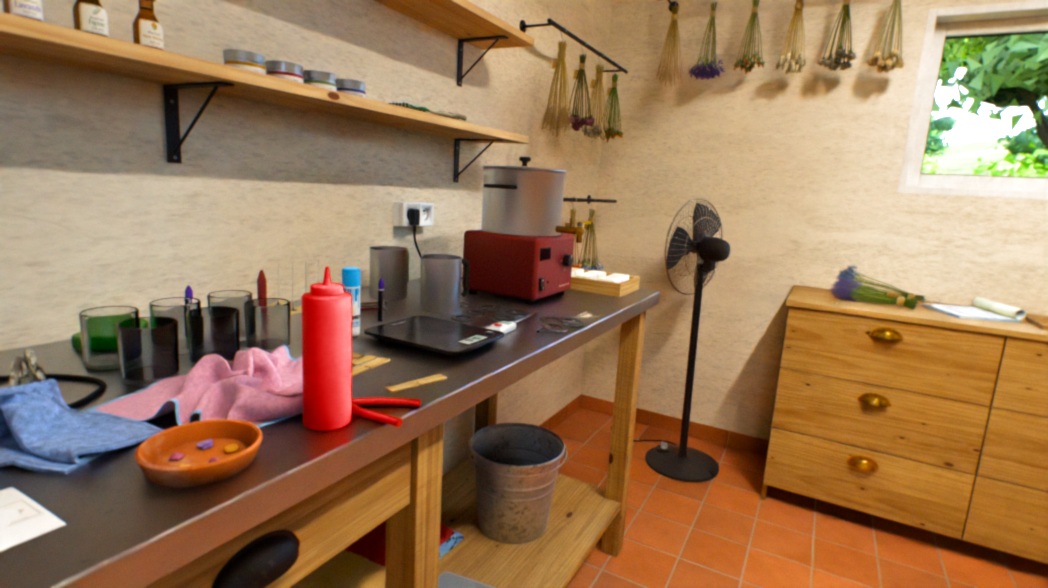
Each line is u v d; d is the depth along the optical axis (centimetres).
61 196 88.1
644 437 275.4
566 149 248.6
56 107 86.0
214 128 108.1
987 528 187.5
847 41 227.5
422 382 80.5
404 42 150.3
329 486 64.8
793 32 236.3
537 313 131.6
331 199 135.7
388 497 74.7
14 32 65.8
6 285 83.7
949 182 224.9
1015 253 210.5
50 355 83.1
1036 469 179.2
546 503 156.7
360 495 69.7
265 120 117.4
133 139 96.0
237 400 63.1
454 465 202.0
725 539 196.4
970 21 215.5
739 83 248.9
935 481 193.0
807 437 211.1
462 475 190.3
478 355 96.1
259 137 116.7
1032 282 209.1
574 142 255.0
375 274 134.3
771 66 241.9
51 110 85.6
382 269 133.9
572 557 151.1
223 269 113.7
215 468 51.2
